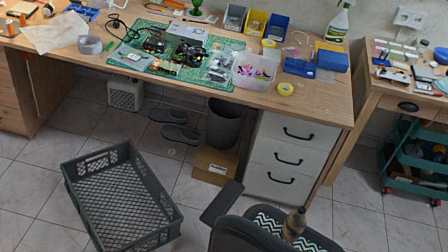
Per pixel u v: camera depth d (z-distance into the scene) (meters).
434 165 2.184
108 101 2.654
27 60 2.128
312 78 1.928
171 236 2.003
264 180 2.126
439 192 2.308
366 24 2.191
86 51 1.819
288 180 2.085
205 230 2.097
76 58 1.807
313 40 2.208
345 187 2.442
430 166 2.195
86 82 2.835
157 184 2.083
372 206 2.362
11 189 2.122
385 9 2.115
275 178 2.096
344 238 2.175
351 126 1.716
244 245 1.045
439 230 2.299
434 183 2.386
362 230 2.229
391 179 2.323
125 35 1.991
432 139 2.073
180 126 2.638
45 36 1.897
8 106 2.183
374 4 2.110
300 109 1.754
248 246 1.036
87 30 1.969
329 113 1.761
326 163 1.937
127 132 2.535
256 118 2.534
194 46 1.962
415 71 1.960
